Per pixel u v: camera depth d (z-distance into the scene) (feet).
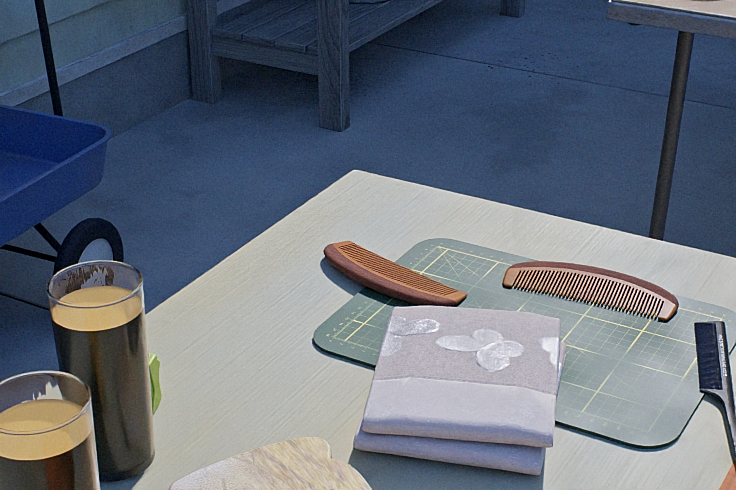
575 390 3.158
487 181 10.246
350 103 11.773
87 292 2.814
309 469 2.853
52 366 7.862
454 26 13.781
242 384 3.205
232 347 3.360
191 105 11.744
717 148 10.825
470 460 2.863
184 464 2.916
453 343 3.151
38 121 8.555
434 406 2.908
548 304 3.532
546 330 3.223
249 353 3.333
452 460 2.875
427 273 3.691
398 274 3.646
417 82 12.257
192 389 3.186
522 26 13.776
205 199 9.967
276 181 10.259
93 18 10.583
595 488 2.834
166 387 3.194
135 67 11.127
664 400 3.117
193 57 11.654
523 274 3.644
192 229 9.509
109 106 10.944
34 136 8.605
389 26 11.540
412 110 11.614
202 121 11.397
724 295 3.593
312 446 2.929
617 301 3.516
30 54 10.030
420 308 3.321
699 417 3.072
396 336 3.202
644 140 10.982
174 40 11.518
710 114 11.511
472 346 3.138
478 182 10.229
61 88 10.371
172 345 3.369
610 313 3.487
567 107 11.669
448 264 3.739
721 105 11.712
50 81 8.587
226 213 9.746
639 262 3.768
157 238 9.381
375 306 3.525
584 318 3.464
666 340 3.363
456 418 2.865
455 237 3.915
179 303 3.564
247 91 12.058
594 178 10.291
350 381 3.216
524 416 2.875
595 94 11.961
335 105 11.073
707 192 10.051
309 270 3.731
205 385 3.202
